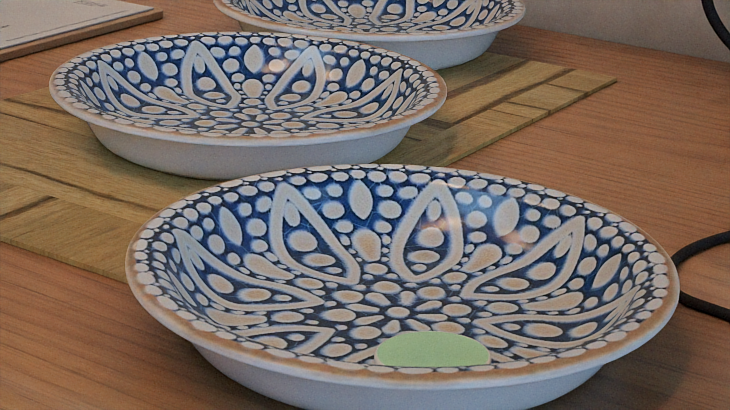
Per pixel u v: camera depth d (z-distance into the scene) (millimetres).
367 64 774
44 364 486
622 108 806
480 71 860
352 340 500
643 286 498
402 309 526
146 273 487
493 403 449
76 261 564
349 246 580
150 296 470
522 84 836
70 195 633
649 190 677
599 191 673
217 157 641
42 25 905
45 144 699
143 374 482
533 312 528
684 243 614
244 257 557
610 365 502
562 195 577
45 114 745
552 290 546
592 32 966
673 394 483
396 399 441
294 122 729
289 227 578
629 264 523
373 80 766
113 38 912
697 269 587
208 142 623
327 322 513
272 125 723
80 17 930
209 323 453
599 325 507
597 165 709
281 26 823
